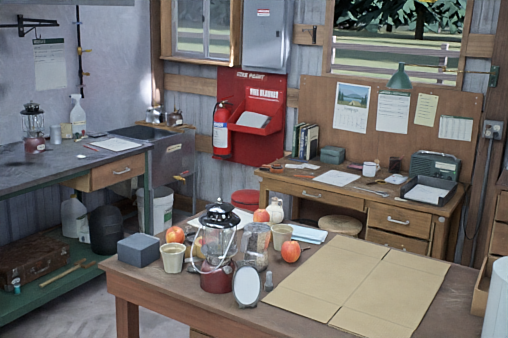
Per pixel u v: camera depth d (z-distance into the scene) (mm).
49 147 3467
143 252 1984
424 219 3102
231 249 1861
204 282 1845
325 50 3867
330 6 3776
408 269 2039
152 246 2023
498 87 3198
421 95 3566
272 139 4247
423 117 3592
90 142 3606
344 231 3474
